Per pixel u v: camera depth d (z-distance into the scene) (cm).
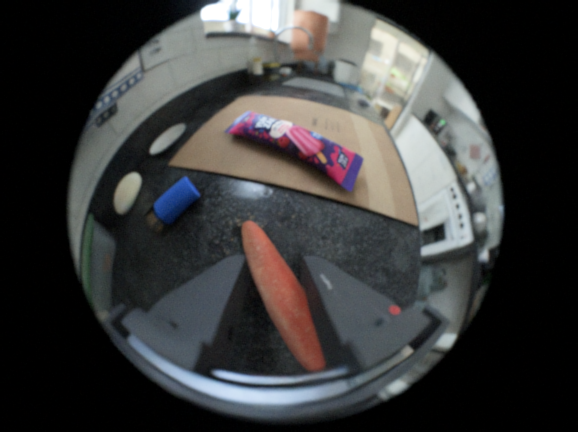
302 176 14.2
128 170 12.6
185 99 18.8
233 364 5.6
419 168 84.3
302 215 12.8
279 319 6.1
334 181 14.2
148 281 8.1
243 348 6.8
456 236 31.1
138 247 9.5
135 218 11.1
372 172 15.5
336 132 19.0
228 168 14.3
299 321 5.9
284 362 6.3
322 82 54.9
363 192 13.8
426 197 72.8
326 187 13.8
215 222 12.0
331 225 12.4
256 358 6.4
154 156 16.6
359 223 12.7
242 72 30.1
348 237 12.0
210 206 12.7
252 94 28.3
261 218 12.4
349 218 12.8
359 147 17.7
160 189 13.3
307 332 5.5
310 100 26.8
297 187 13.5
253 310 8.8
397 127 114.3
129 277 7.2
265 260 8.1
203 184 13.8
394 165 17.0
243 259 8.4
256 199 13.2
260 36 18.4
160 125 16.4
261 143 16.4
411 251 11.2
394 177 15.7
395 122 112.2
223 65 21.7
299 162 15.1
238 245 11.2
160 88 10.4
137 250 9.3
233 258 8.4
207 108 24.7
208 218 12.1
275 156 15.4
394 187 14.8
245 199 13.2
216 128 18.5
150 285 7.9
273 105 22.8
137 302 6.0
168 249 10.2
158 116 14.5
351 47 46.4
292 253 11.2
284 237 11.8
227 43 14.1
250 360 6.2
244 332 7.7
